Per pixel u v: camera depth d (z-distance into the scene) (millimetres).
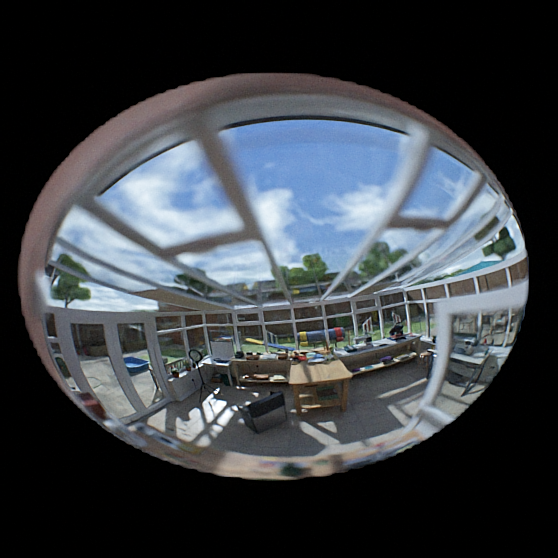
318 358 2115
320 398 1531
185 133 197
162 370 1732
